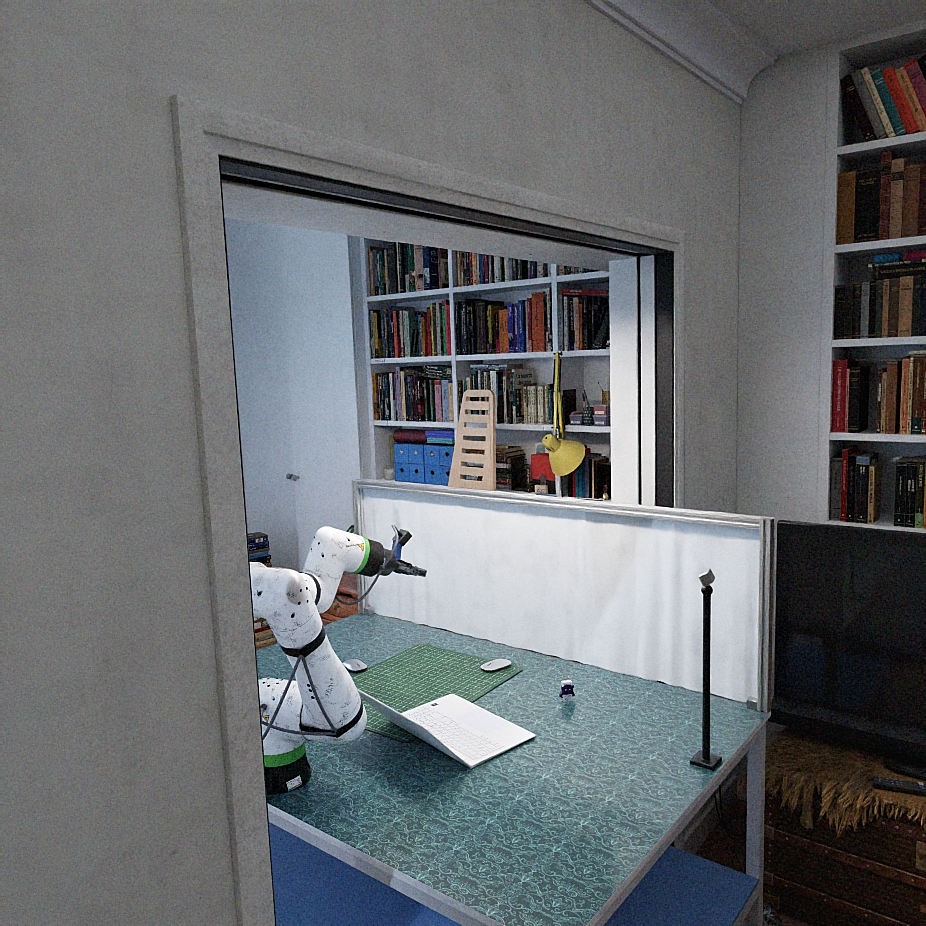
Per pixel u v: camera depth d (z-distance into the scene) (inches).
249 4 45.12
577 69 73.82
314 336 161.44
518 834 66.24
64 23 37.14
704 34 91.39
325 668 67.49
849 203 101.69
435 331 146.66
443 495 112.22
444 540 115.27
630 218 82.61
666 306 93.96
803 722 98.74
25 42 35.83
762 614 85.61
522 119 67.18
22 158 36.00
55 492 37.97
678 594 93.02
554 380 127.49
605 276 123.69
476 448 134.18
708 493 106.36
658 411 96.28
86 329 38.73
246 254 172.68
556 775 75.37
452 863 62.73
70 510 38.59
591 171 76.90
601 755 78.84
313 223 66.01
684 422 96.94
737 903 85.02
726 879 88.95
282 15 46.97
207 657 45.25
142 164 40.56
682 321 94.81
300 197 54.55
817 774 91.99
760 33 96.37
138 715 42.04
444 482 150.03
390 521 121.74
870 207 100.40
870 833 87.99
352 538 82.69
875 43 97.79
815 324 105.52
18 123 35.79
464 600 114.09
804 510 109.45
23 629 37.15
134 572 41.42
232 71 44.47
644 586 95.64
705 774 74.60
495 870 61.69
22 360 36.47
